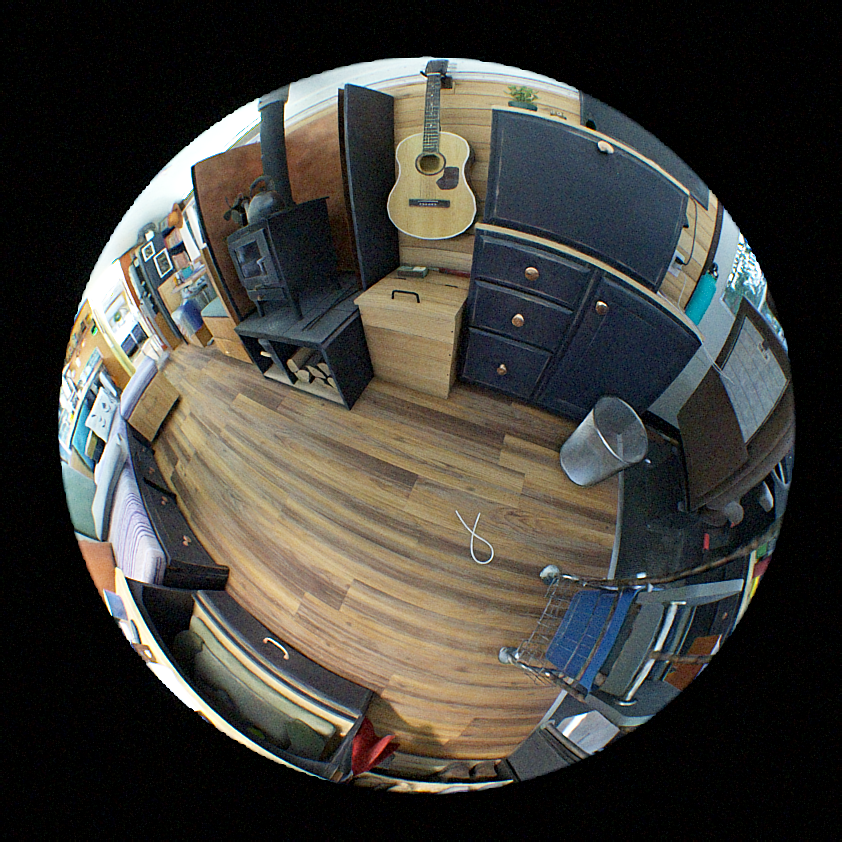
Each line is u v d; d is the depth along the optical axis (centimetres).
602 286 44.6
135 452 52.3
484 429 97.9
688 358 40.1
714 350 41.4
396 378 107.0
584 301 52.9
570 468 87.5
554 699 31.4
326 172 50.6
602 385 72.1
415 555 71.5
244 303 77.5
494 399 106.4
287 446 92.6
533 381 86.3
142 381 66.0
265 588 59.3
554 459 90.1
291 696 23.5
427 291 76.3
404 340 85.2
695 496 37.2
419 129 31.7
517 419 100.7
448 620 58.8
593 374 70.7
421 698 39.6
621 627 23.3
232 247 47.0
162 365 143.4
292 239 53.0
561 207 32.3
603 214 27.5
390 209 58.7
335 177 53.4
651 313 40.4
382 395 107.2
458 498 82.4
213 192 23.9
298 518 76.3
